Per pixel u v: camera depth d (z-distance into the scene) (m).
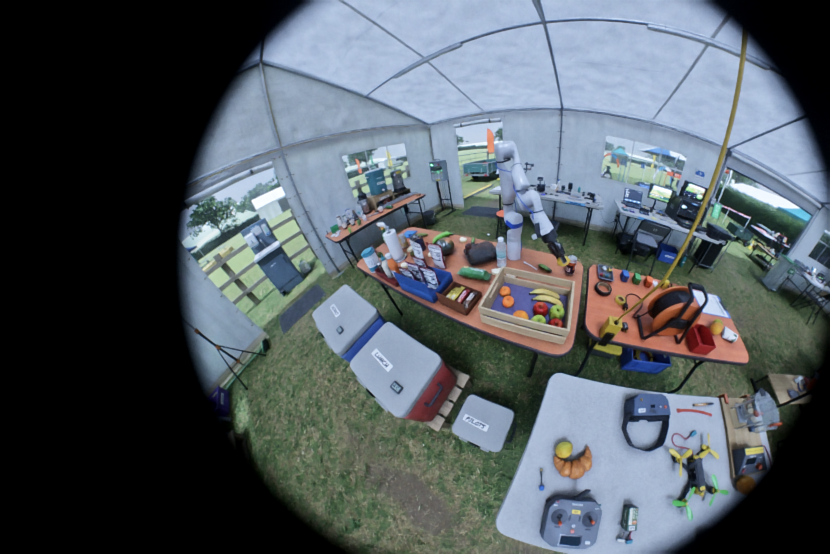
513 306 0.878
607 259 2.403
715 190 1.690
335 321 0.780
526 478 0.309
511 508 0.233
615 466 0.297
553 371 1.240
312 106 1.030
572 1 0.472
